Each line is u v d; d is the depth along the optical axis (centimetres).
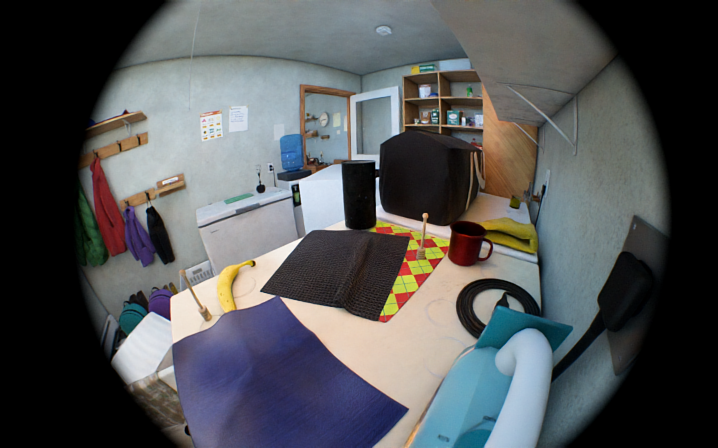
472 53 22.6
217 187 155.1
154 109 75.4
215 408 9.9
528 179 87.8
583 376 7.1
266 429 10.1
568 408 5.9
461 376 13.4
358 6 85.6
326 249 48.6
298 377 18.0
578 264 20.2
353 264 37.9
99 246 43.8
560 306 22.1
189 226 135.9
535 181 83.5
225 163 156.1
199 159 131.7
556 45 10.4
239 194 177.5
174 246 123.2
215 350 18.3
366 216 57.2
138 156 76.1
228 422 8.8
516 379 6.9
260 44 115.6
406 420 13.1
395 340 24.7
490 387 10.5
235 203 141.8
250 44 109.1
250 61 134.4
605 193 14.0
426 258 44.5
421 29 117.3
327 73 216.6
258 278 37.1
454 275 38.1
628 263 5.9
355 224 57.8
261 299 31.3
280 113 188.8
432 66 169.3
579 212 23.7
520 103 43.8
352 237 54.7
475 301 30.3
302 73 189.5
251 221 143.6
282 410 13.1
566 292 21.7
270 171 201.1
